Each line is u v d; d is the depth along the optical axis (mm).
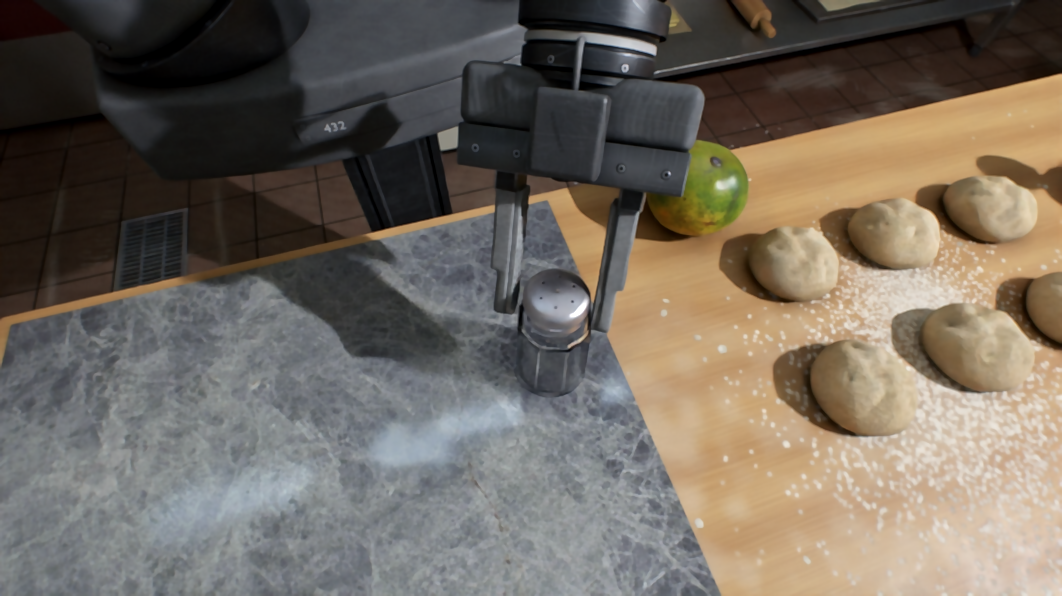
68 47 1564
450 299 379
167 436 322
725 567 292
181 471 311
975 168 467
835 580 290
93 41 351
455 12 431
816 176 457
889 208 398
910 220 390
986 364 336
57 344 353
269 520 298
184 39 353
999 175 463
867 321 379
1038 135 492
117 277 1435
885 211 396
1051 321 365
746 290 391
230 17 355
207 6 350
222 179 1636
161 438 321
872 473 322
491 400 339
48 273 1436
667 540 298
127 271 1460
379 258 397
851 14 1799
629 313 378
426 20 423
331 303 375
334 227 1546
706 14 1803
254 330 362
